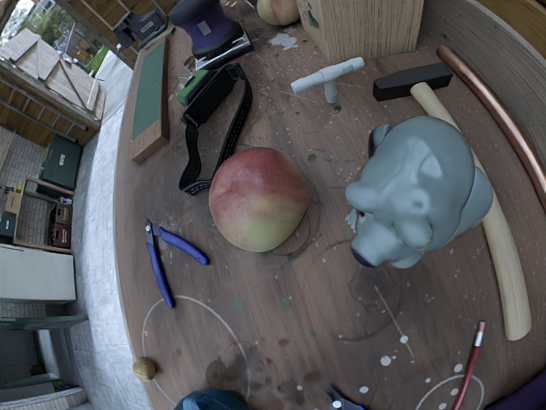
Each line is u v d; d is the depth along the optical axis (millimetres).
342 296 169
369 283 164
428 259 152
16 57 854
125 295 247
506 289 106
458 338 124
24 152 1651
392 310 152
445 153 62
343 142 203
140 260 250
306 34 264
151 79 339
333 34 181
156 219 256
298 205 149
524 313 89
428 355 129
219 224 149
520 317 90
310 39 258
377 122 196
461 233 78
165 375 198
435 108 161
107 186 1852
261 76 263
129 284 248
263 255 200
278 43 275
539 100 88
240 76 254
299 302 179
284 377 163
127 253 262
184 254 228
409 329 143
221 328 193
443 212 63
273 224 142
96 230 1754
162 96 306
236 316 192
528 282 106
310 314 173
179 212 245
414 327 142
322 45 217
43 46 1320
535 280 103
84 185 2116
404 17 154
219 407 140
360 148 196
